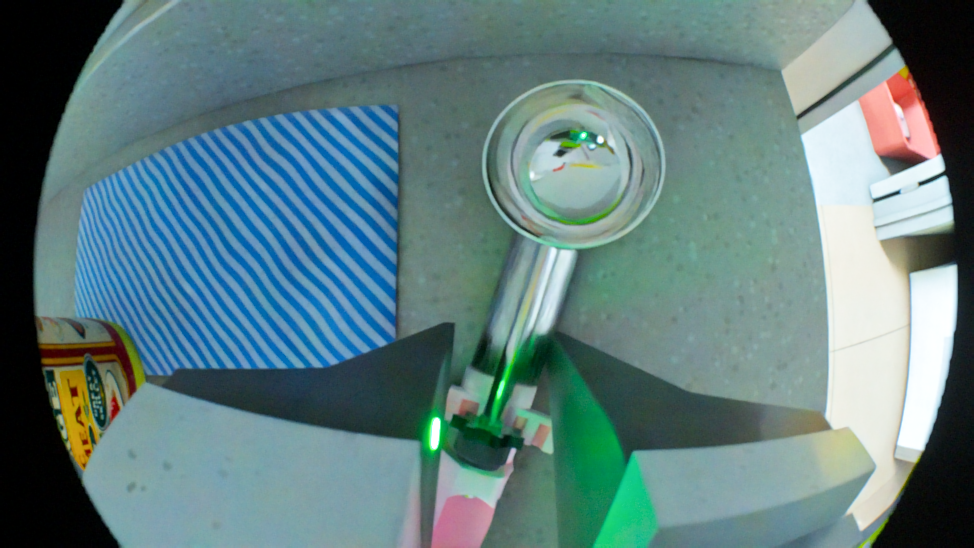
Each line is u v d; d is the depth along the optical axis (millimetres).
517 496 110
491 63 118
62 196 119
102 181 117
